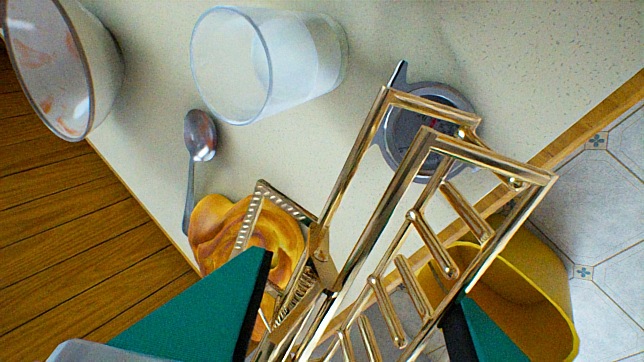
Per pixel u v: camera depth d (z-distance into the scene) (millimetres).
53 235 944
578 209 895
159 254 1047
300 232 342
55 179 1032
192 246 386
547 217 939
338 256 336
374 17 244
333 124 290
